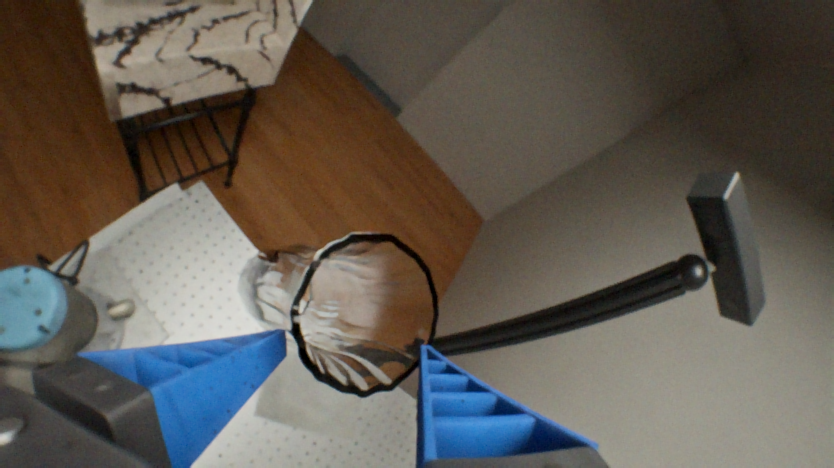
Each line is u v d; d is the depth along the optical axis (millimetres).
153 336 348
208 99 1437
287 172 1626
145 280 381
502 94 1956
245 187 1421
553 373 799
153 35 460
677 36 1094
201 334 415
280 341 116
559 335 916
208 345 85
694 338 486
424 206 2245
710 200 107
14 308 135
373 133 2241
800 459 183
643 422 449
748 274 109
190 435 53
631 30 1232
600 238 1140
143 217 412
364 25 2225
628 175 1293
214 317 442
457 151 2425
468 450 55
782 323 322
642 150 1334
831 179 350
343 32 2189
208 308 441
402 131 2489
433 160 2584
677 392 434
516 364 966
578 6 1316
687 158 946
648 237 881
